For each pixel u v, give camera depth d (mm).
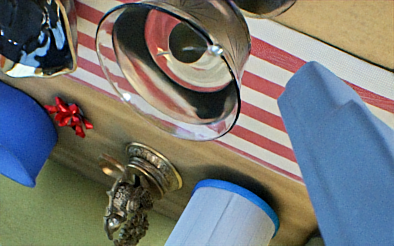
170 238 520
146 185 604
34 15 415
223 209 504
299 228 577
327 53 315
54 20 402
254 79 376
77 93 552
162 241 767
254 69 366
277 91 375
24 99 615
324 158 62
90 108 570
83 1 396
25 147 613
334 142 62
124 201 573
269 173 497
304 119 74
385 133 57
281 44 328
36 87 592
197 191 546
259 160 477
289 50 328
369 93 322
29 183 689
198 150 529
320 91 75
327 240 54
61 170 817
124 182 580
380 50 298
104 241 763
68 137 688
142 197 614
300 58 329
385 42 291
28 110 614
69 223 774
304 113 74
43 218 776
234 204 506
